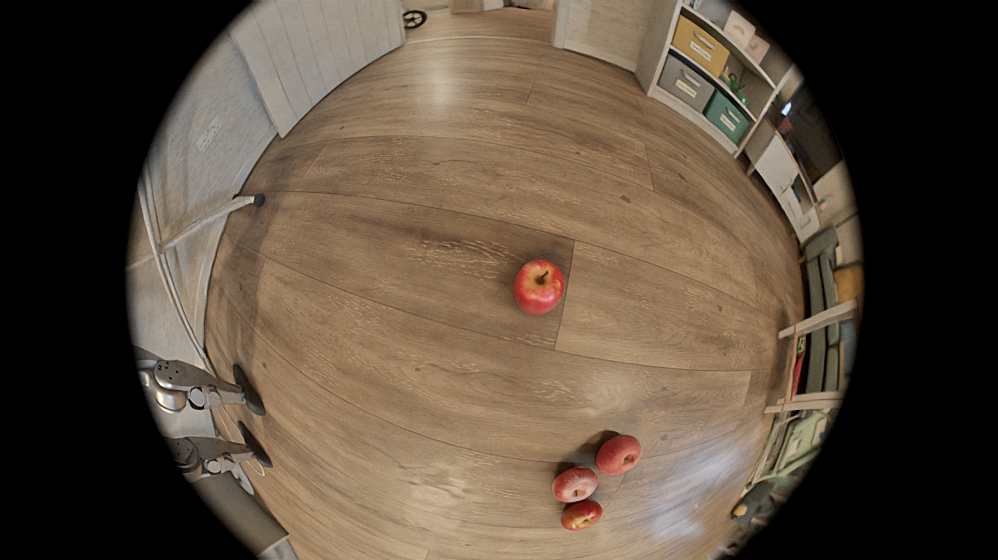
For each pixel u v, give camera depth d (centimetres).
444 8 183.1
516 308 41.1
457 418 35.7
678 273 43.3
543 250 44.1
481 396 36.9
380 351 38.6
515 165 49.8
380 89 63.4
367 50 66.2
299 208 47.5
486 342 39.5
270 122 52.9
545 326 40.3
